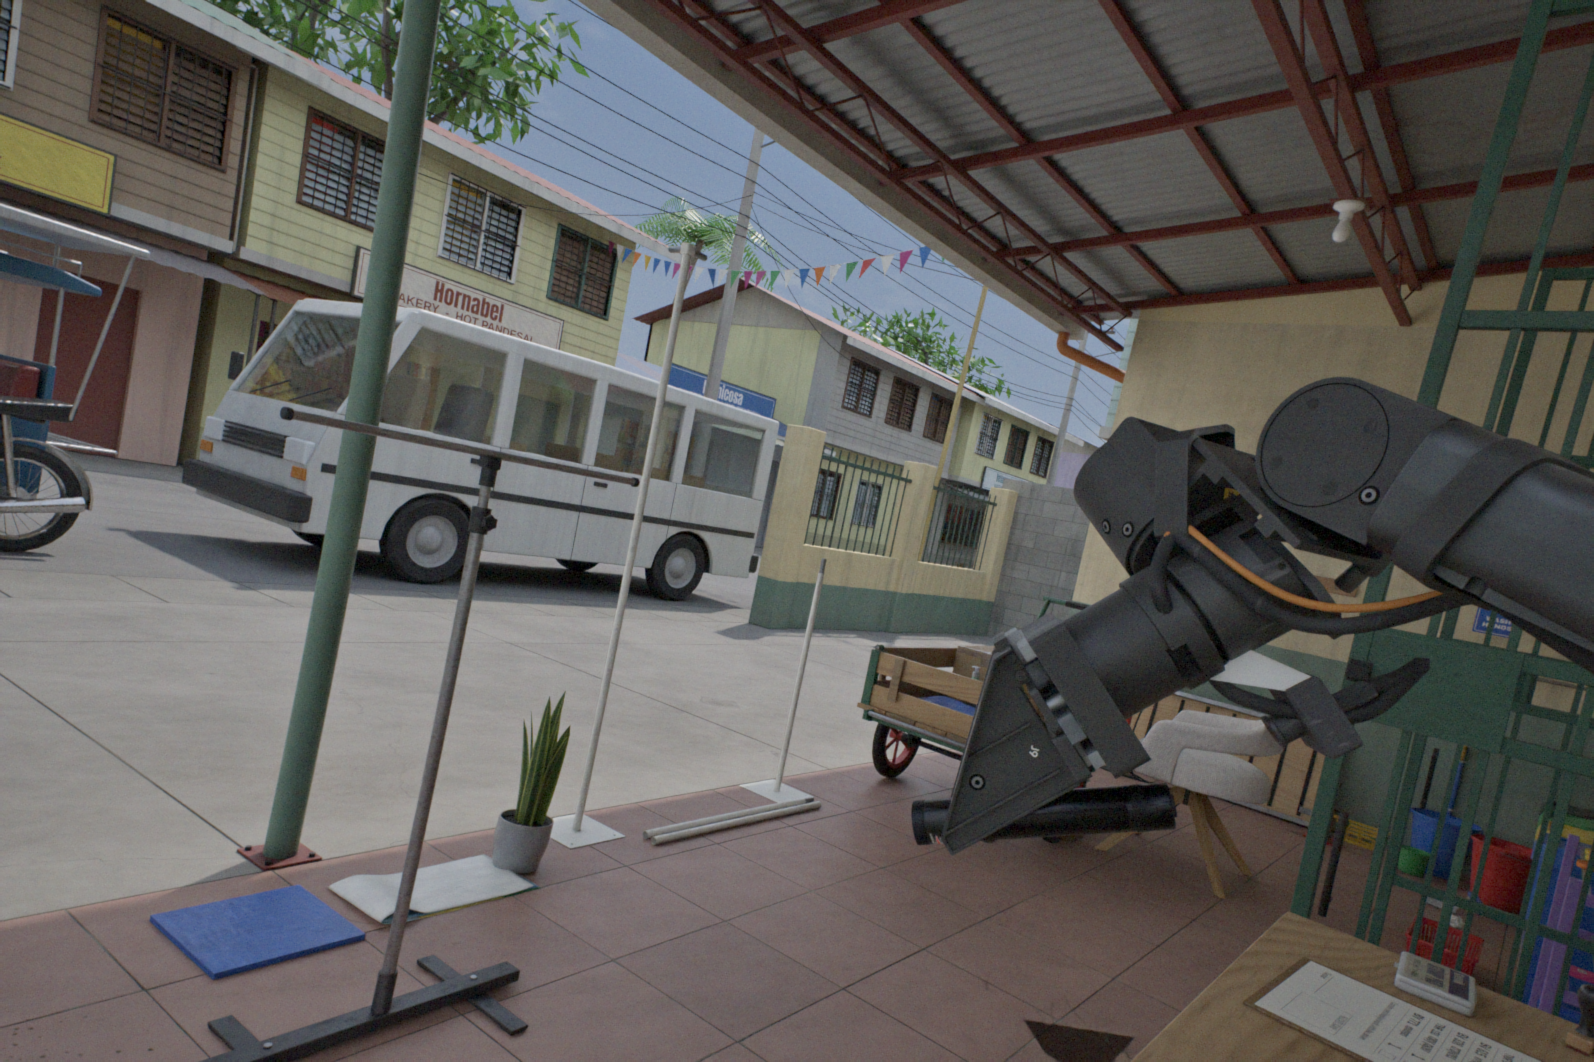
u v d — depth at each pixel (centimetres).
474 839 291.7
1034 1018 252.8
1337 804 542.4
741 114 406.7
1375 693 46.1
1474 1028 112.3
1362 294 553.0
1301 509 43.6
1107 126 410.9
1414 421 40.4
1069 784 48.1
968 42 361.5
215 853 255.6
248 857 254.8
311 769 257.7
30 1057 173.4
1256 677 46.8
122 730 329.5
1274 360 575.4
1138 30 343.9
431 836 288.3
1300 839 507.0
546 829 274.8
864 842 356.4
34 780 280.6
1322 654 550.7
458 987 207.4
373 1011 193.9
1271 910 382.3
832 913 289.0
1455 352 526.9
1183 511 47.0
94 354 571.0
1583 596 34.6
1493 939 410.7
